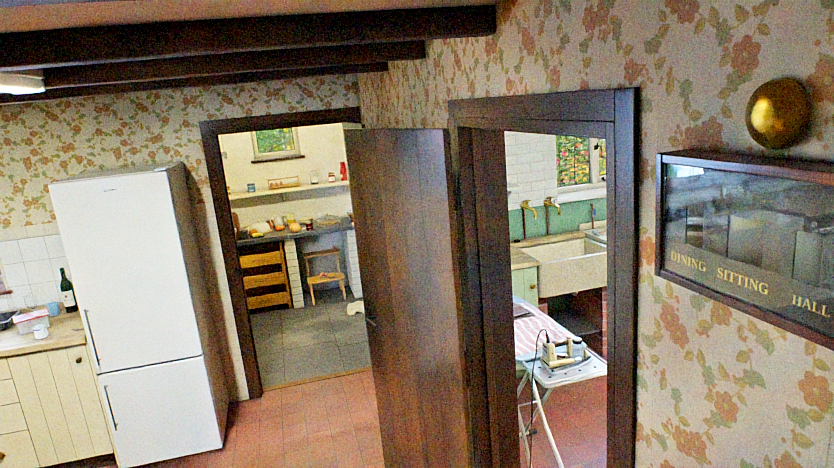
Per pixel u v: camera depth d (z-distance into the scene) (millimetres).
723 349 852
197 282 3497
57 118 3396
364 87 3604
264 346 5036
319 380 4311
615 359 1140
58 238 3539
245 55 1997
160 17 1218
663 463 1046
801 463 738
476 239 2006
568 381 2343
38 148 3404
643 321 1045
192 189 3700
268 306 6070
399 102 2713
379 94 3162
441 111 2077
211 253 3823
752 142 743
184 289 3191
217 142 3711
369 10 1394
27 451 3221
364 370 4406
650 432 1074
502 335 2122
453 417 2230
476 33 1482
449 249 1994
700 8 795
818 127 647
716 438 895
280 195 6104
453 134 1946
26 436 3202
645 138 961
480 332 2094
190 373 3306
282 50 2026
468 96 1776
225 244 3825
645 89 941
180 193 3370
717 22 769
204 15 1248
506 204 2007
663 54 885
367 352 4732
